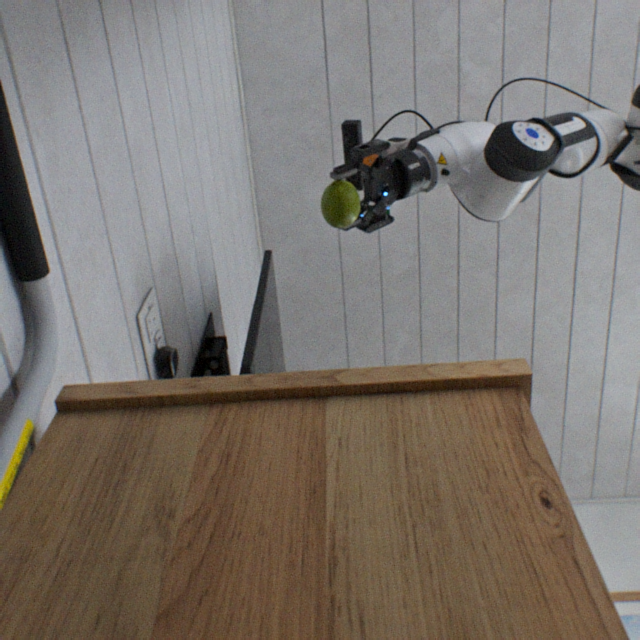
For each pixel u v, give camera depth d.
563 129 1.015
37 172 0.660
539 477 0.484
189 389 0.594
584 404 2.485
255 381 0.598
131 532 0.466
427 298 2.318
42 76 0.681
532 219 2.202
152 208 1.039
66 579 0.434
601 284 2.292
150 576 0.431
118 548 0.454
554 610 0.390
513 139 0.936
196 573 0.431
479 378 0.581
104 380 0.793
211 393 0.589
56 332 0.617
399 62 2.009
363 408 0.570
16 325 0.594
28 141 0.647
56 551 0.455
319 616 0.397
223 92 1.767
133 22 1.006
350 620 0.393
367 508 0.470
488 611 0.392
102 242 0.817
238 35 1.983
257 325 1.180
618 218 2.198
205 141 1.483
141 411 0.589
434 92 2.043
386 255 2.256
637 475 2.613
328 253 2.255
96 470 0.525
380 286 2.305
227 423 0.565
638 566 2.380
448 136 1.033
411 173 0.967
